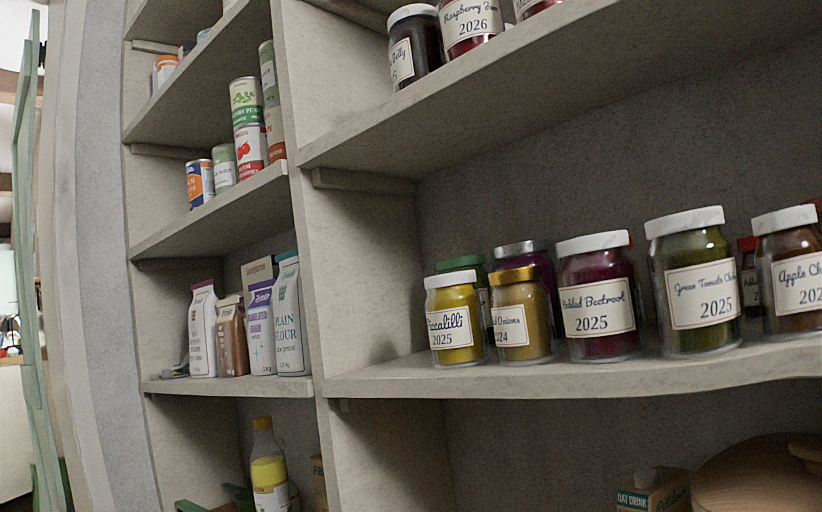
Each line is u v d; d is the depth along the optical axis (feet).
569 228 2.447
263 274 3.574
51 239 3.814
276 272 3.502
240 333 3.292
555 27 1.510
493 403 2.778
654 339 1.824
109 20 4.377
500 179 2.707
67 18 3.963
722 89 1.926
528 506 2.630
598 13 1.433
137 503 3.915
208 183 3.419
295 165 2.501
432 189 3.031
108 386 3.960
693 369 1.260
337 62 2.802
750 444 1.655
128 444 3.993
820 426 1.681
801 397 1.713
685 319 1.313
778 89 1.740
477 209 2.815
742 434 1.879
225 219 3.297
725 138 1.944
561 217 2.474
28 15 6.805
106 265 4.139
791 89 1.707
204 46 3.096
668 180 2.132
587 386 1.470
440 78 1.820
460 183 2.889
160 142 4.438
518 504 2.673
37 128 10.523
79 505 3.959
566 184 2.451
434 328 2.015
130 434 4.028
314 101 2.621
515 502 2.686
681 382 1.282
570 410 2.468
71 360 3.702
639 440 2.229
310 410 3.937
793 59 1.701
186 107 3.864
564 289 1.632
